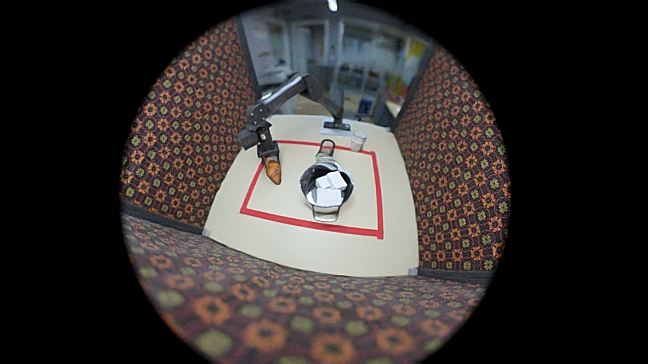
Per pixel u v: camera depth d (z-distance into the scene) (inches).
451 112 8.37
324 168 18.09
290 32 56.37
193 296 2.55
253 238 15.95
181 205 11.58
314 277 12.05
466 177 7.68
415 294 6.35
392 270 13.63
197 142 12.71
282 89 11.31
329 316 4.59
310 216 17.52
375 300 6.17
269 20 31.94
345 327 3.58
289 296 6.19
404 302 5.35
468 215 7.09
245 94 19.32
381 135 26.46
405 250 14.76
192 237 11.14
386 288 8.87
